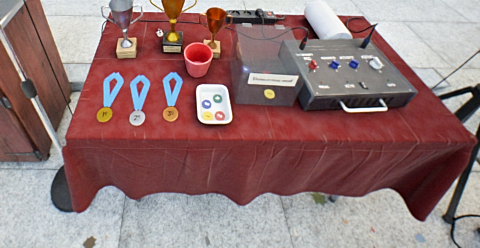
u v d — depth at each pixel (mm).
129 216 1230
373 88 855
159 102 898
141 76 982
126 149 821
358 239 1185
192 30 1203
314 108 871
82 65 1829
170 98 910
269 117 864
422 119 873
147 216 1231
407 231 1213
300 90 896
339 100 852
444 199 1321
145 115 858
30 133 1216
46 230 1180
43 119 977
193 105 892
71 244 1144
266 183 973
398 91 849
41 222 1202
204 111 874
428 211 942
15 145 1235
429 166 926
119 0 977
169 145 815
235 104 899
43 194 1290
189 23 1243
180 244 1154
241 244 1160
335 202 1297
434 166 915
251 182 919
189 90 940
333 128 839
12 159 1318
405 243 1178
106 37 1150
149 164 876
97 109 870
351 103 867
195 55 1029
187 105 891
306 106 861
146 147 818
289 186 967
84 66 1823
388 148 831
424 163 923
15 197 1277
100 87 940
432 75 1842
